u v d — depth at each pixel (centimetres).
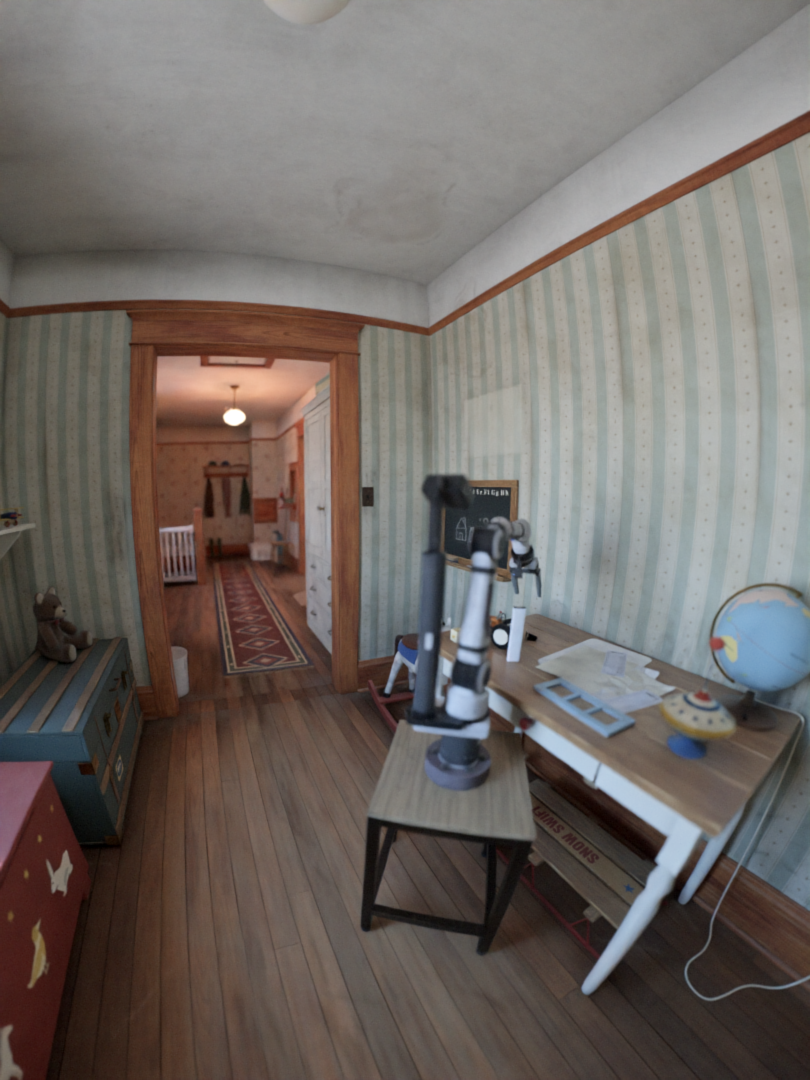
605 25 44.0
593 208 97.0
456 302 186.1
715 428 78.9
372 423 214.3
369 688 226.8
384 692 216.4
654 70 50.9
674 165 65.9
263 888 101.3
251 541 789.1
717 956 54.2
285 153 104.7
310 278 188.2
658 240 79.8
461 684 82.3
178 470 719.2
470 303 172.8
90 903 85.7
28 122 68.7
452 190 122.5
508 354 157.1
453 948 78.0
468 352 184.1
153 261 160.8
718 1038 37.2
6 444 154.4
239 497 766.6
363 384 208.7
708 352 76.1
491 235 149.7
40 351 151.8
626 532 112.7
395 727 191.1
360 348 204.4
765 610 56.7
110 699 137.7
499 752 94.2
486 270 159.0
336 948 80.8
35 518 165.6
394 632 241.4
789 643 50.9
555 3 42.3
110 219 128.6
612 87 60.1
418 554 237.5
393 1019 60.6
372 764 167.4
